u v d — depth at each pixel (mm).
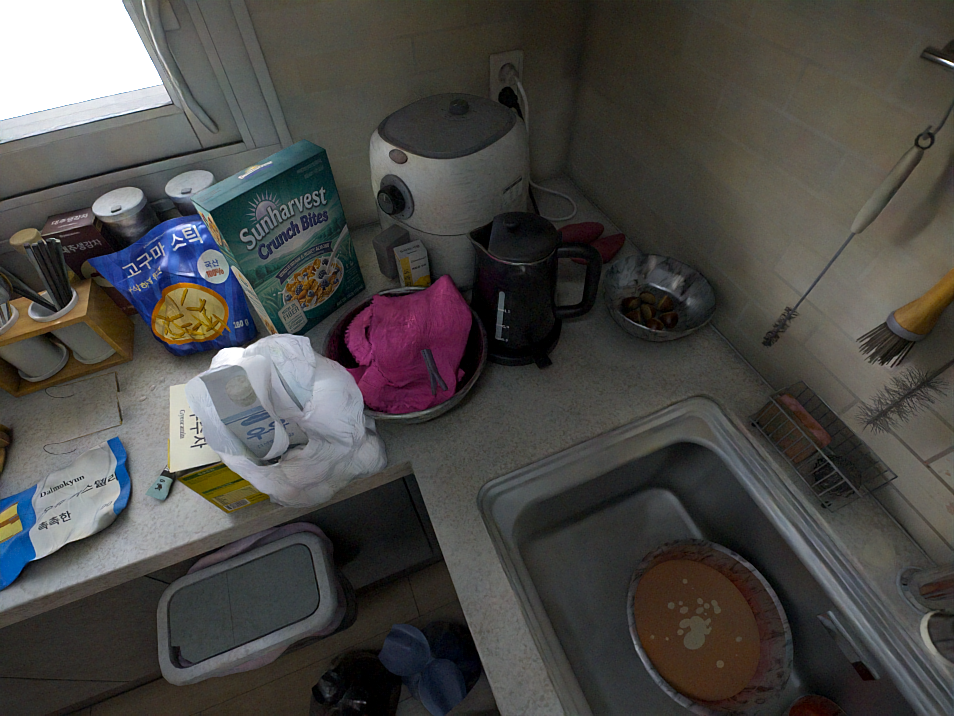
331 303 857
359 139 886
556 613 760
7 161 697
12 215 742
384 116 871
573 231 942
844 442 653
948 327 484
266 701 1193
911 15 424
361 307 763
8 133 748
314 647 1270
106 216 716
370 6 726
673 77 731
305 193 687
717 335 821
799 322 663
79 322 718
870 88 480
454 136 709
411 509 904
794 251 634
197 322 765
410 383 690
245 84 741
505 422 723
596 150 994
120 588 682
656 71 760
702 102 695
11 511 632
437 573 1386
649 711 674
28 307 728
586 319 851
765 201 651
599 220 1033
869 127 494
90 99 769
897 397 524
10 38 668
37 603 582
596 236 963
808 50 526
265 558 694
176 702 1191
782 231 641
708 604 724
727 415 734
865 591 574
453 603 1334
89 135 718
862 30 468
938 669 511
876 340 525
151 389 772
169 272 736
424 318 700
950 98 419
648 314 821
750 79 609
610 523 849
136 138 749
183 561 694
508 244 646
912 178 472
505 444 699
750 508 698
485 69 877
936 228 466
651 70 770
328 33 732
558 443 698
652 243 921
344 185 947
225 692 1205
